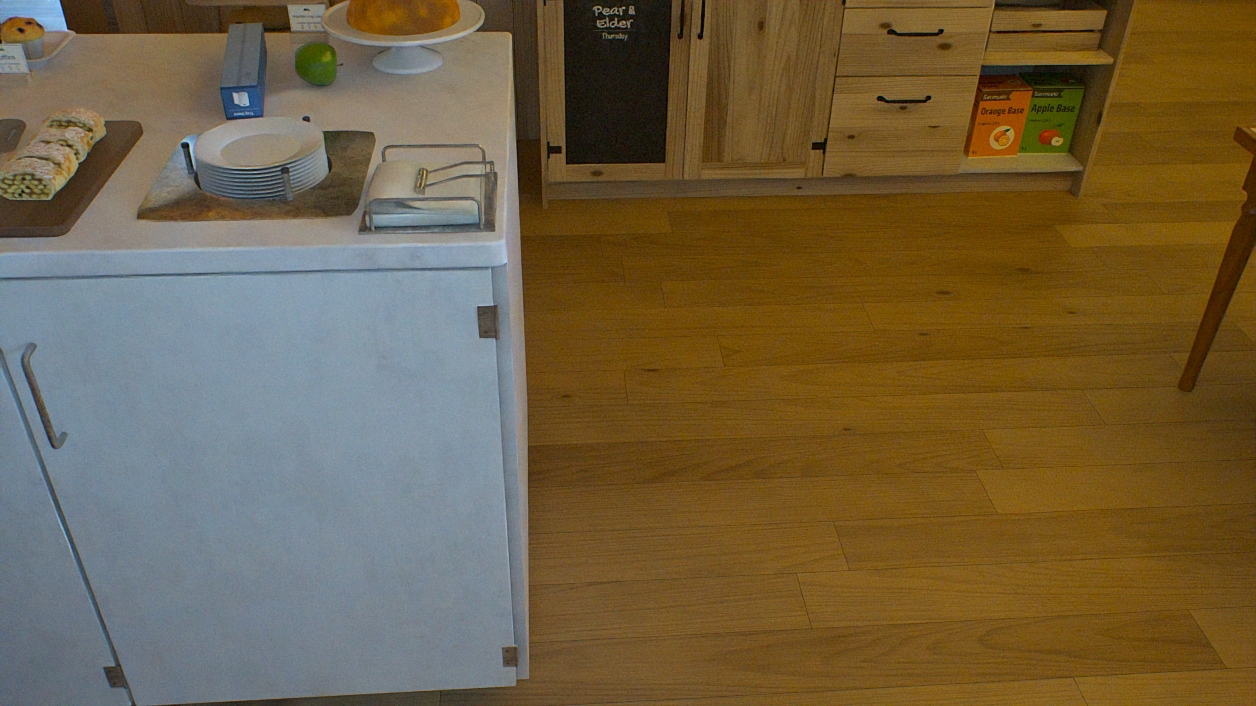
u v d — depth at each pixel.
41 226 1.469
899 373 3.061
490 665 1.997
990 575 2.426
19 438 1.618
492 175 1.545
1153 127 4.576
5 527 1.714
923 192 4.014
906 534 2.528
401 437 1.677
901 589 2.386
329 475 1.708
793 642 2.257
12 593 1.796
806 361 3.100
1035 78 3.953
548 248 3.610
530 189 3.969
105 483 1.680
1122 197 4.019
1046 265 3.587
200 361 1.567
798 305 3.348
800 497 2.626
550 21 3.467
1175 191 4.070
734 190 3.945
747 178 3.922
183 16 3.952
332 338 1.563
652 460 2.727
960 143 3.833
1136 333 3.258
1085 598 2.376
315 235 1.500
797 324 3.259
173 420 1.623
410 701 2.116
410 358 1.594
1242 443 2.834
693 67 3.594
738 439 2.803
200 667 1.936
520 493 1.844
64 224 1.480
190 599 1.838
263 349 1.564
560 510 2.570
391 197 1.502
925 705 2.134
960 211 3.897
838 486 2.662
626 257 3.571
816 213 3.860
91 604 1.826
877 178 3.965
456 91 1.950
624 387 2.979
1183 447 2.815
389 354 1.587
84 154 1.621
